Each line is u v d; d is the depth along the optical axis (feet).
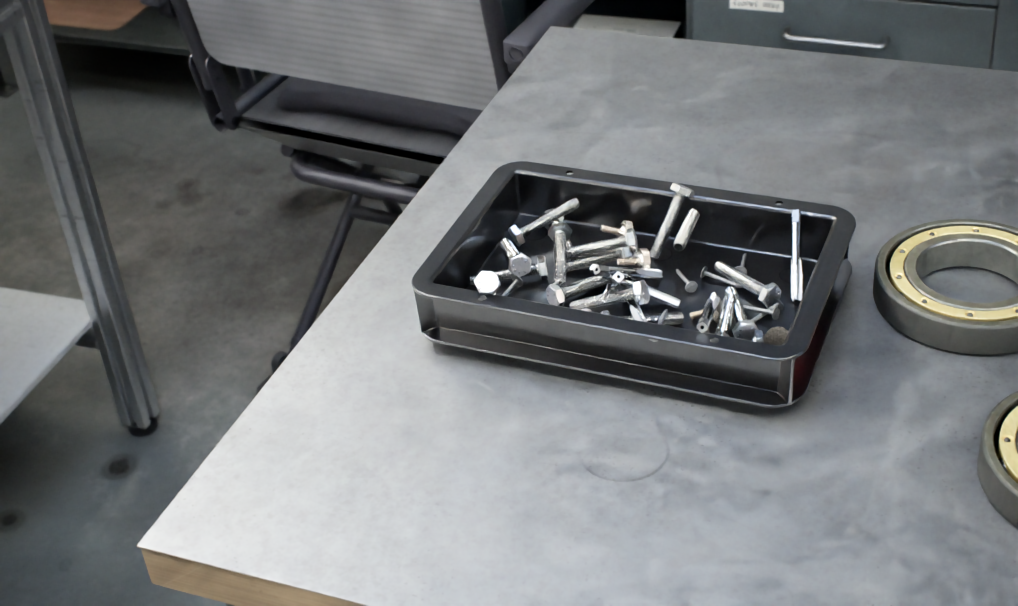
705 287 3.689
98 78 11.470
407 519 3.168
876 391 3.387
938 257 3.720
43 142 6.816
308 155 7.301
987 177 4.090
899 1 8.467
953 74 4.589
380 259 4.000
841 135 4.340
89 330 7.491
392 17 6.066
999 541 2.978
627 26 10.093
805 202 3.720
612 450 3.295
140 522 7.322
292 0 6.266
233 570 3.087
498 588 2.984
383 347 3.676
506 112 4.622
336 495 3.248
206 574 3.138
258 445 3.408
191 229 9.538
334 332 3.744
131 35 10.679
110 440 7.861
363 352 3.666
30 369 7.147
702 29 9.041
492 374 3.552
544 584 2.983
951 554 2.960
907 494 3.108
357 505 3.216
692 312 3.609
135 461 7.705
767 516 3.088
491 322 3.563
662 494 3.168
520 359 3.591
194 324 8.670
